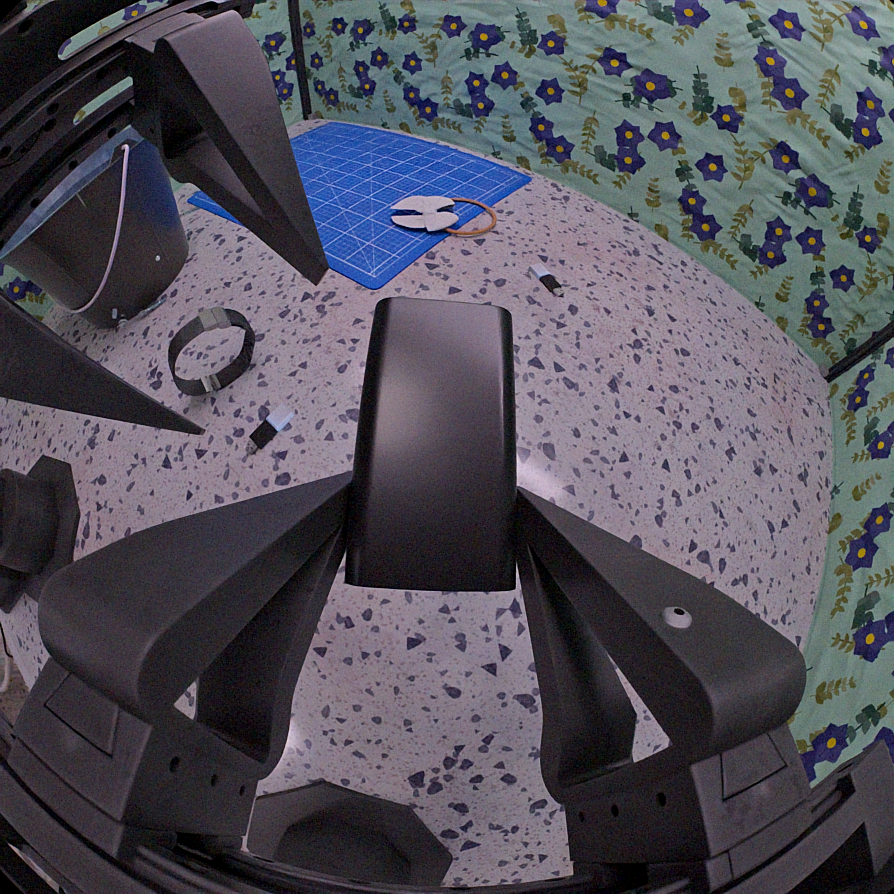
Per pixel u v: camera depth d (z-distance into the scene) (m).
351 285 0.419
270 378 0.362
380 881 0.134
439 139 0.608
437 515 0.076
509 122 0.503
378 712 0.255
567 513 0.076
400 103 0.554
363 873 0.136
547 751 0.053
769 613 0.304
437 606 0.295
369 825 0.199
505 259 0.459
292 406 0.352
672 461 0.366
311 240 0.068
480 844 0.203
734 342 0.457
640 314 0.447
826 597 0.294
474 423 0.083
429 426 0.081
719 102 0.266
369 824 0.199
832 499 0.368
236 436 0.335
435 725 0.254
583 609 0.052
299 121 0.658
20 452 0.284
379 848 0.172
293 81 0.537
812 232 0.320
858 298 0.322
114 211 0.237
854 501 0.316
